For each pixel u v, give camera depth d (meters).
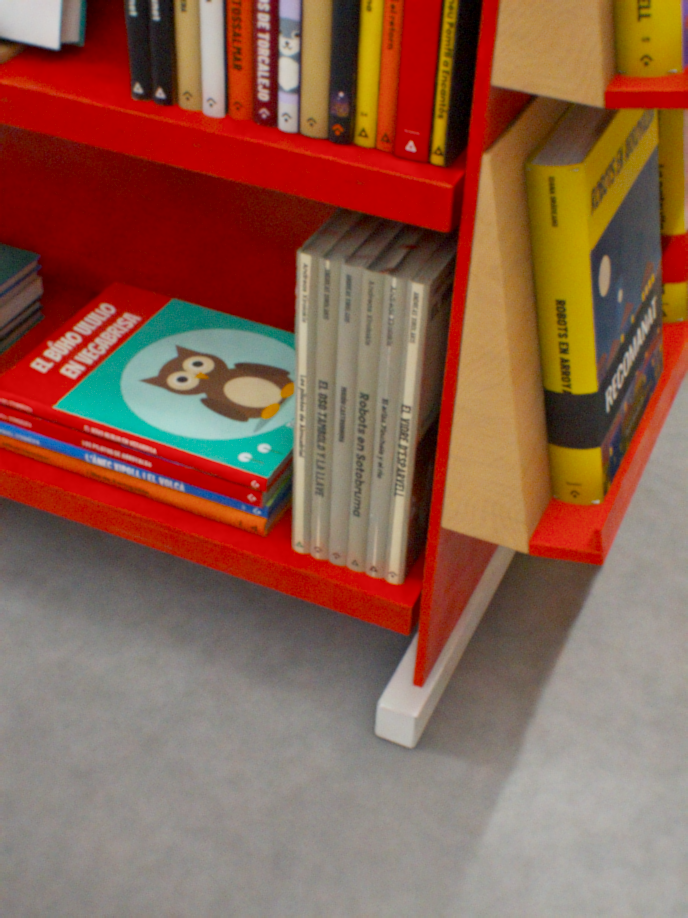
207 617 1.352
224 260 1.359
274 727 1.243
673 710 1.279
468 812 1.176
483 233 0.873
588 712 1.273
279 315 1.370
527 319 0.947
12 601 1.359
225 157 0.915
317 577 1.118
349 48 0.852
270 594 1.381
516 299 0.919
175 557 1.420
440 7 0.812
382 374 0.990
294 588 1.138
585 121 0.954
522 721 1.261
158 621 1.345
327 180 0.891
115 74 0.974
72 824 1.150
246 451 1.130
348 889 1.111
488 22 0.790
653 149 1.056
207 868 1.121
